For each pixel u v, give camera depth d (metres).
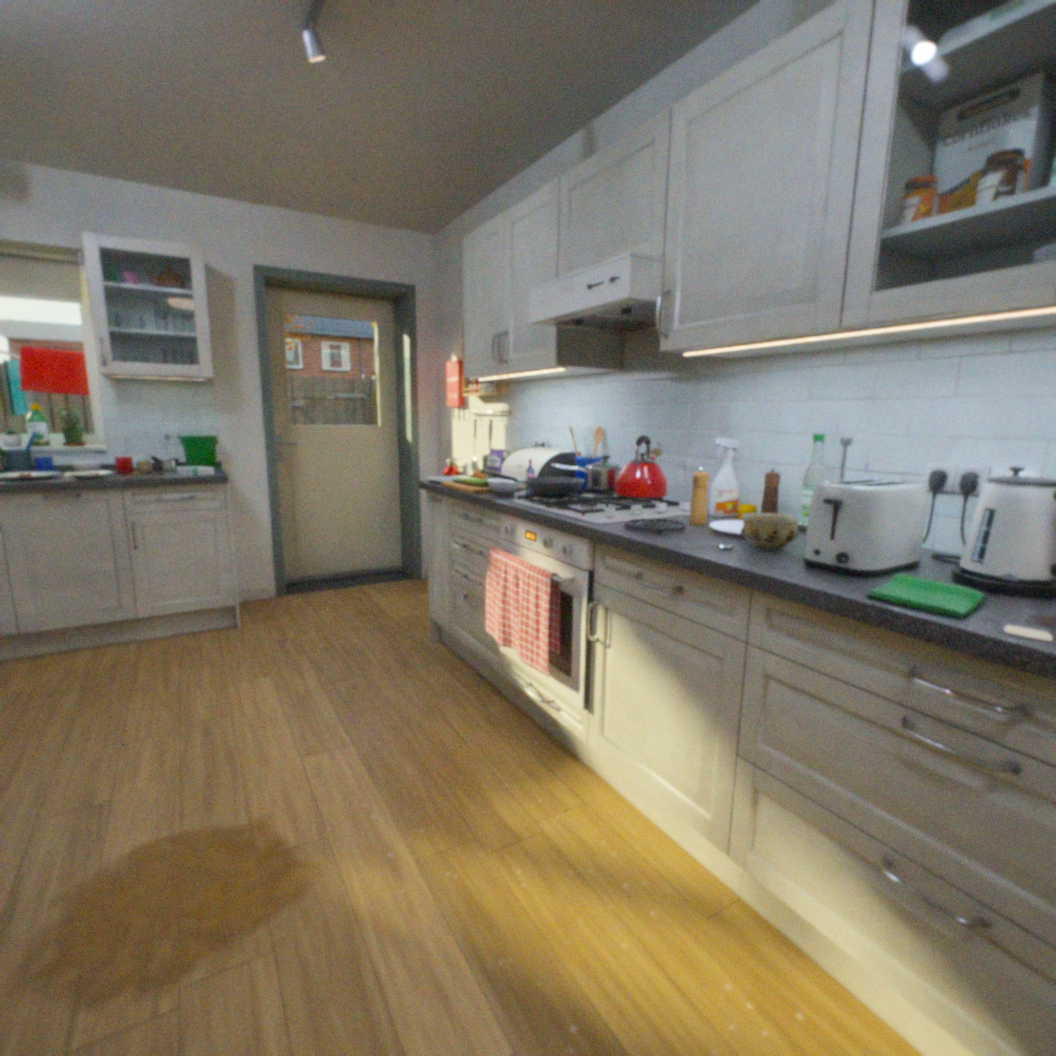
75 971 1.311
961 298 1.130
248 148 2.866
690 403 2.218
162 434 3.560
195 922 1.443
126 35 2.021
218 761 2.119
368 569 4.653
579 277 1.961
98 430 3.550
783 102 1.415
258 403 3.804
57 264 3.277
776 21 1.783
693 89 2.078
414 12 1.892
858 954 1.187
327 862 1.644
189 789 1.958
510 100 2.409
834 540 1.275
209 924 1.437
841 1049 1.167
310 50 1.919
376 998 1.260
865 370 1.643
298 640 3.280
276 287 3.995
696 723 1.530
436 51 2.092
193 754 2.161
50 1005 1.236
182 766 2.086
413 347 4.239
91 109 2.514
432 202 3.557
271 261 3.704
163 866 1.621
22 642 2.981
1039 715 0.895
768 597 1.302
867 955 1.170
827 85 1.322
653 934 1.425
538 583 1.992
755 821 1.397
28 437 3.392
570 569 1.937
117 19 1.939
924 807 1.053
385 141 2.778
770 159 1.458
